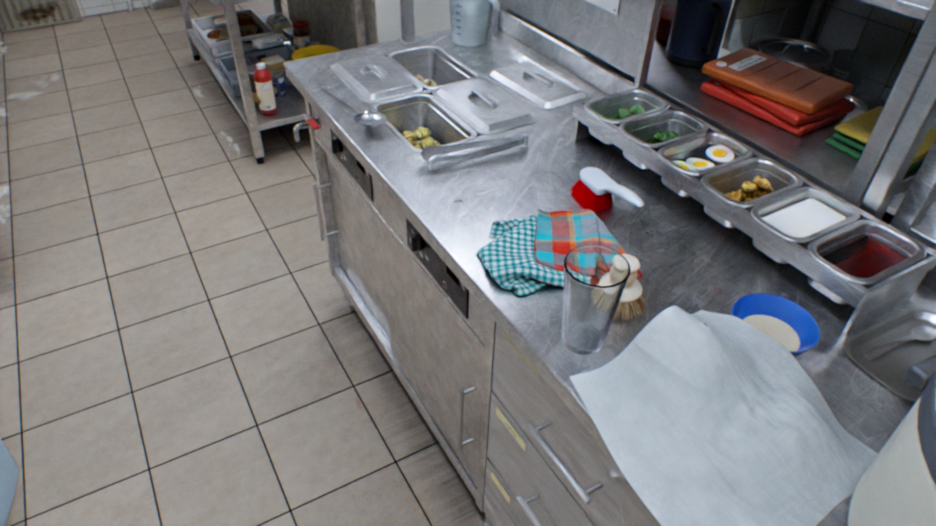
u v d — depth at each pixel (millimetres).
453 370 1434
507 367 1148
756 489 769
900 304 1019
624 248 1132
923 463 582
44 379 2046
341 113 1519
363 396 2001
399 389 2023
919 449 594
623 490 921
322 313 2280
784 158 1254
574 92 1580
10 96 3601
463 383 1403
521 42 1855
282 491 1752
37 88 3681
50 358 2114
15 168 3017
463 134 1478
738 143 1230
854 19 3072
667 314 876
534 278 1046
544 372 949
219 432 1896
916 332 970
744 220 1058
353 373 2072
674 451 801
